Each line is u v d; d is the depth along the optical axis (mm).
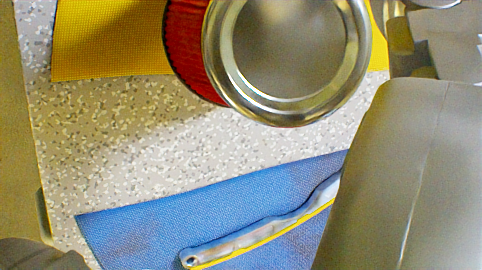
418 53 156
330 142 478
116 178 429
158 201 449
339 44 272
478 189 104
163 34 357
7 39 1265
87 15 365
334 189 493
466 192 104
